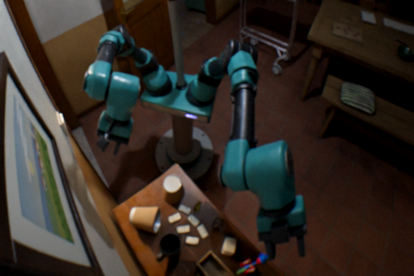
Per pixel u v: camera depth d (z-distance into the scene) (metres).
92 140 1.940
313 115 1.199
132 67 2.128
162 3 2.311
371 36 0.770
